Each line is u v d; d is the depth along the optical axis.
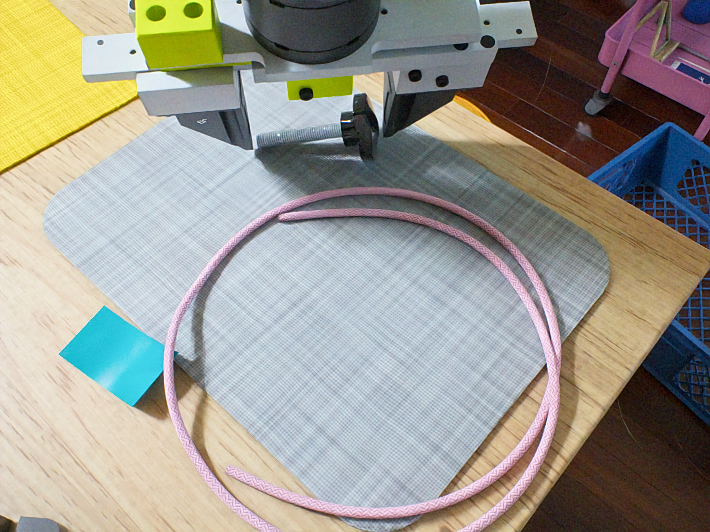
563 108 1.658
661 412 1.217
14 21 0.432
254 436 0.277
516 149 0.369
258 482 0.265
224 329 0.305
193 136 0.373
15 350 0.302
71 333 0.307
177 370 0.296
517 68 1.742
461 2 0.275
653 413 1.216
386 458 0.272
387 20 0.271
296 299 0.314
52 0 0.447
